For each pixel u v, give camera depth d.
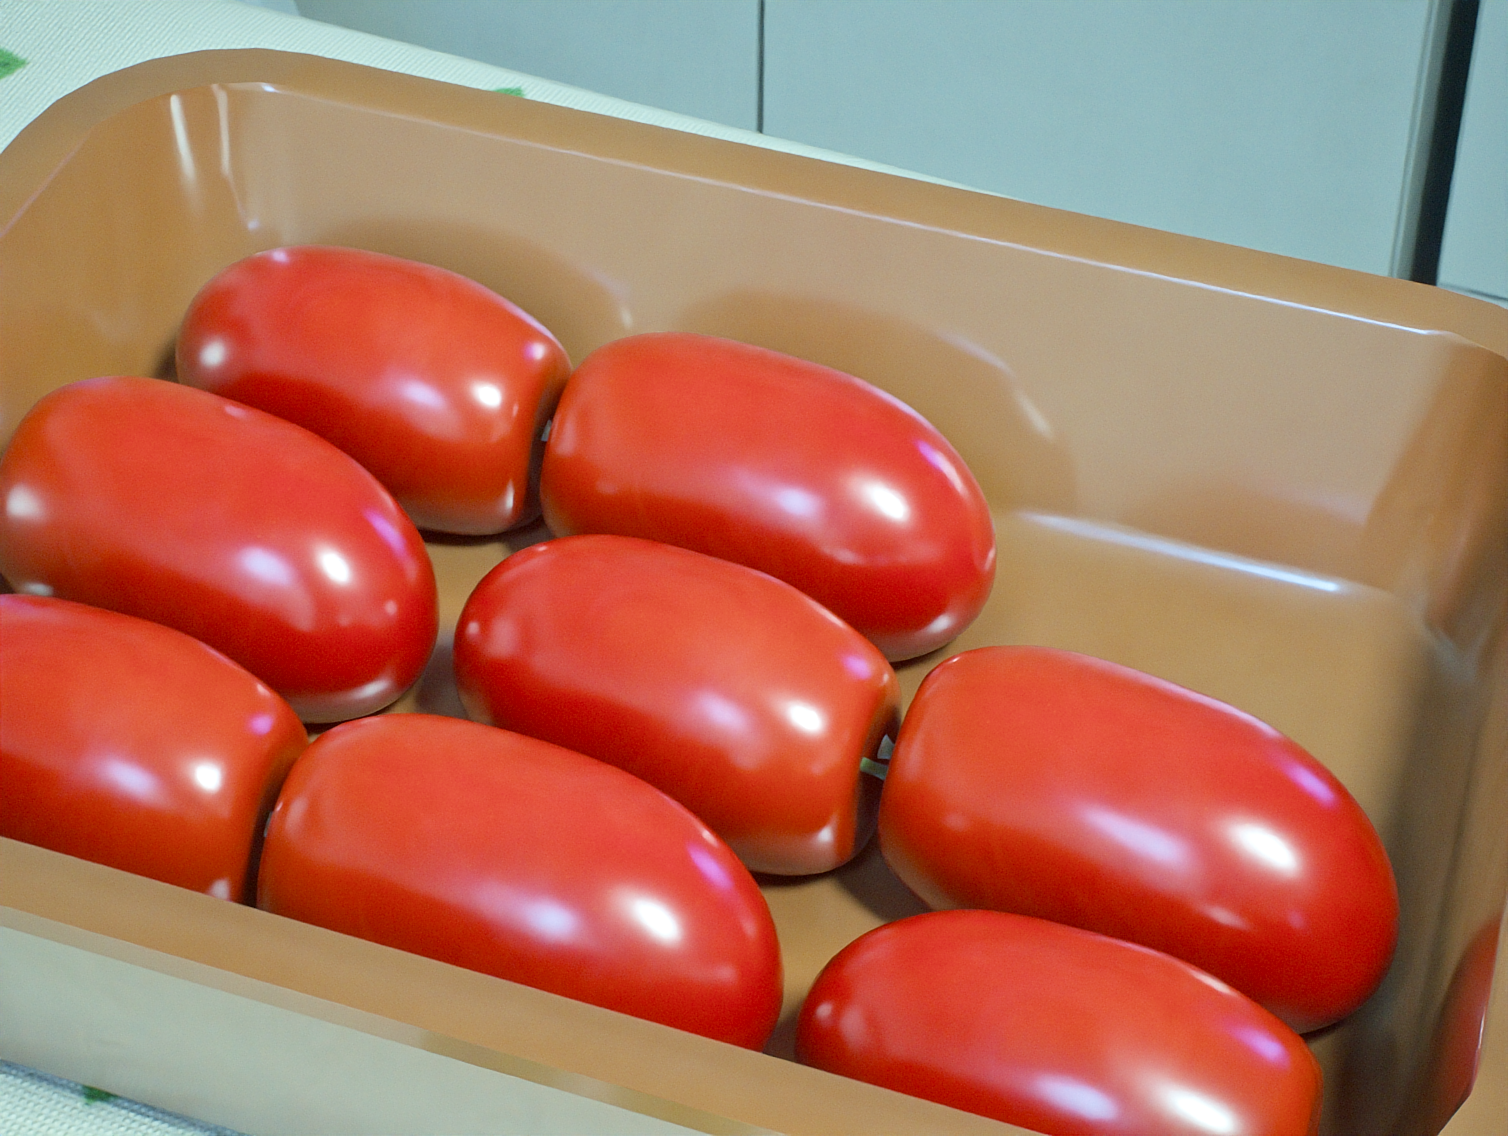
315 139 0.607
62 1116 0.488
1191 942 0.475
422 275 0.576
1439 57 1.734
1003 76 1.779
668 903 0.463
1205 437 0.571
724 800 0.500
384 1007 0.426
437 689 0.556
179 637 0.505
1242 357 0.562
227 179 0.613
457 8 1.913
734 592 0.508
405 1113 0.456
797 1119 0.412
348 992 0.428
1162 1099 0.434
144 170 0.605
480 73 0.715
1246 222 1.765
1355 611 0.571
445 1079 0.446
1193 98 1.737
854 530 0.538
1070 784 0.480
